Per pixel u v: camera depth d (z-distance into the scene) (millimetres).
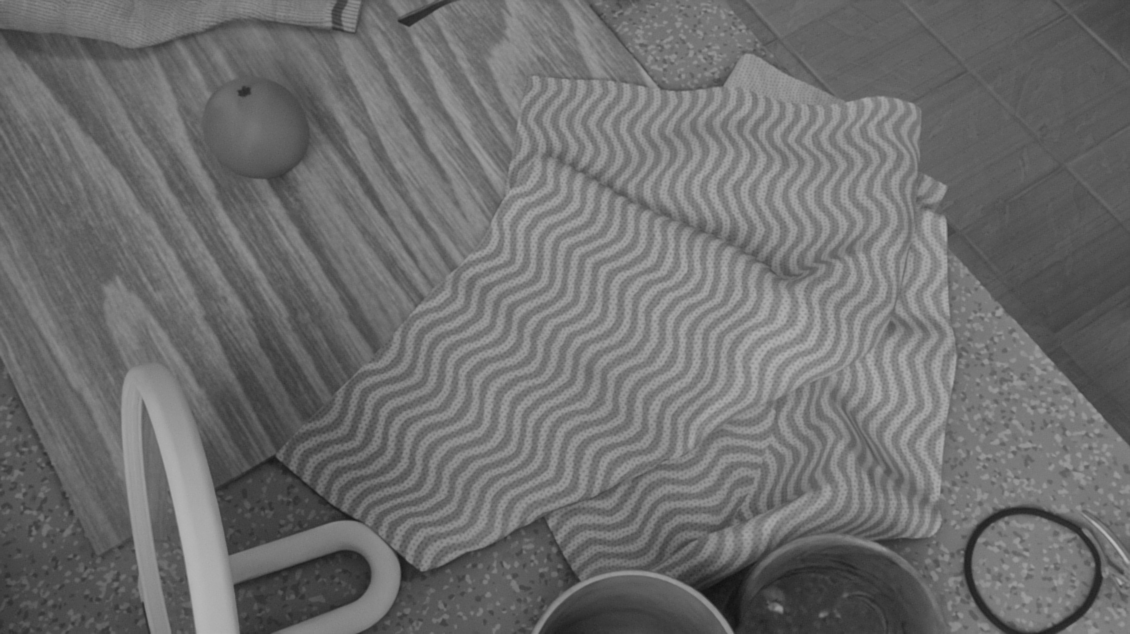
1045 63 1749
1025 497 517
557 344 541
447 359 537
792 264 553
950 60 1751
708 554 464
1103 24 1782
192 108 602
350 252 565
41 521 510
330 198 579
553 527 508
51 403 530
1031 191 1650
